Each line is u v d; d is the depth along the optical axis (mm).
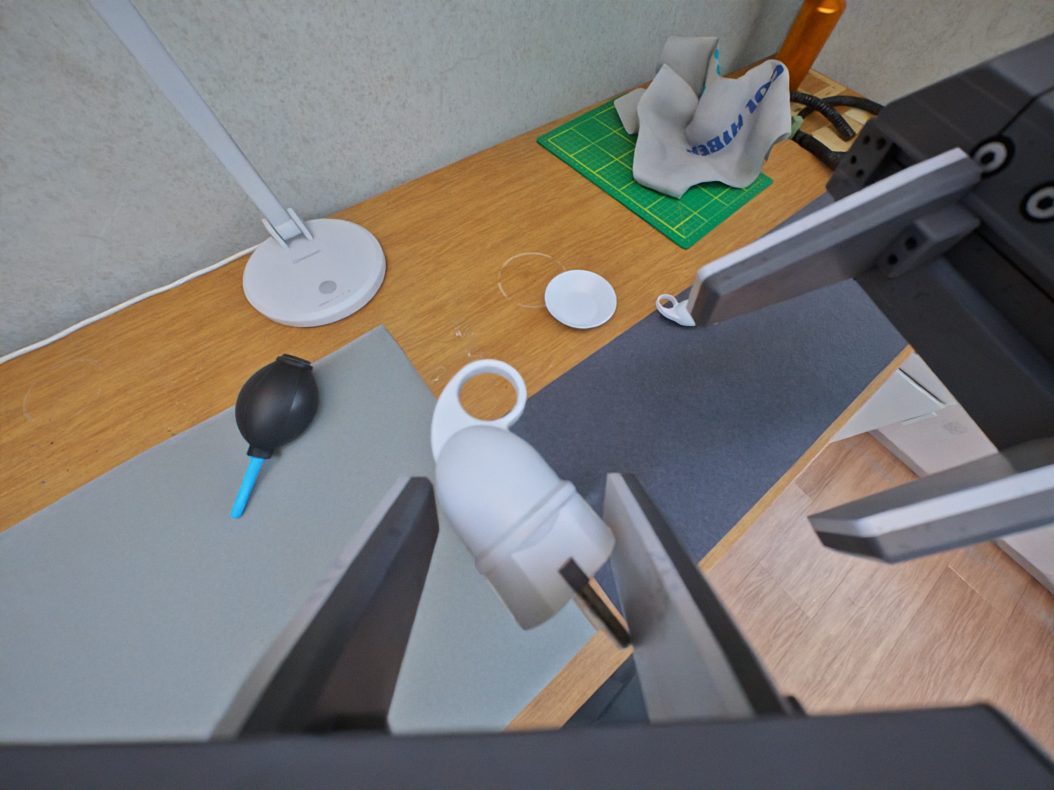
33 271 316
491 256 410
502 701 242
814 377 357
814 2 545
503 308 380
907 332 100
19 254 302
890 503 67
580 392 339
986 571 989
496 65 434
